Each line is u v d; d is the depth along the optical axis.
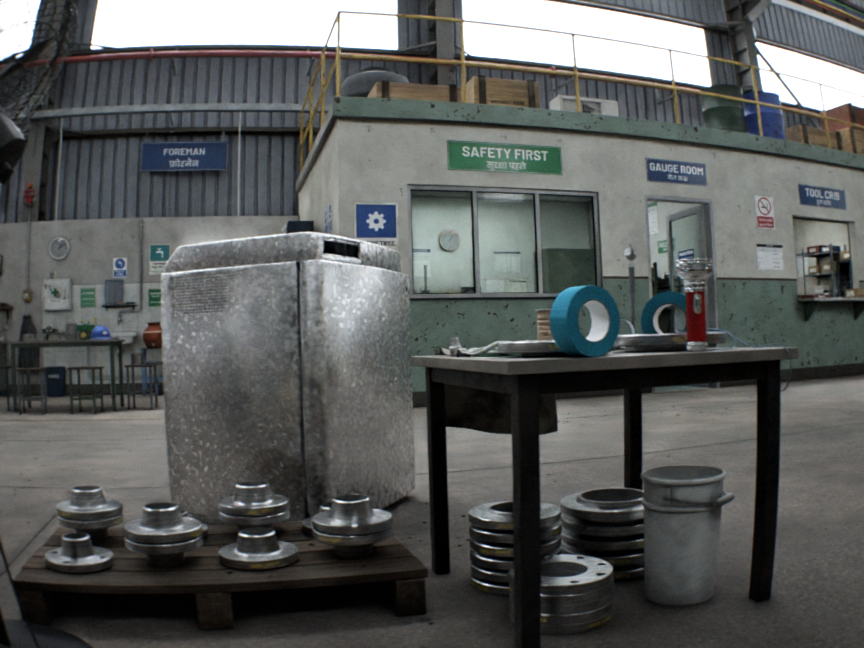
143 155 10.082
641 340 1.567
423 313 7.011
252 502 1.884
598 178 7.568
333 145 7.084
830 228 11.526
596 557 1.795
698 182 7.924
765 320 8.153
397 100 6.871
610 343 1.403
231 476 2.390
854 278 8.737
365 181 6.884
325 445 2.297
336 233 6.933
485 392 2.047
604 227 7.570
